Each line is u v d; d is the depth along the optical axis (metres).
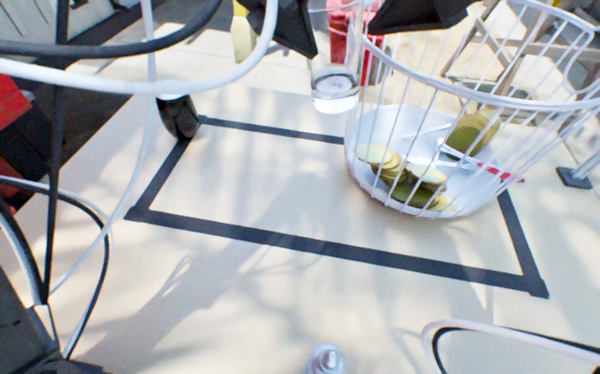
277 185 0.648
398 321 0.472
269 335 0.450
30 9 0.857
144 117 0.781
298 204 0.617
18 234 0.256
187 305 0.473
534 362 0.443
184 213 0.588
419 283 0.516
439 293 0.506
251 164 0.686
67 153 1.662
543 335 0.186
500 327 0.205
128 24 1.221
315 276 0.515
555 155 0.762
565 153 0.769
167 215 0.583
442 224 0.601
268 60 2.489
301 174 0.673
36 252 0.519
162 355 0.425
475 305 0.495
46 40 0.918
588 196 0.672
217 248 0.541
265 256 0.535
